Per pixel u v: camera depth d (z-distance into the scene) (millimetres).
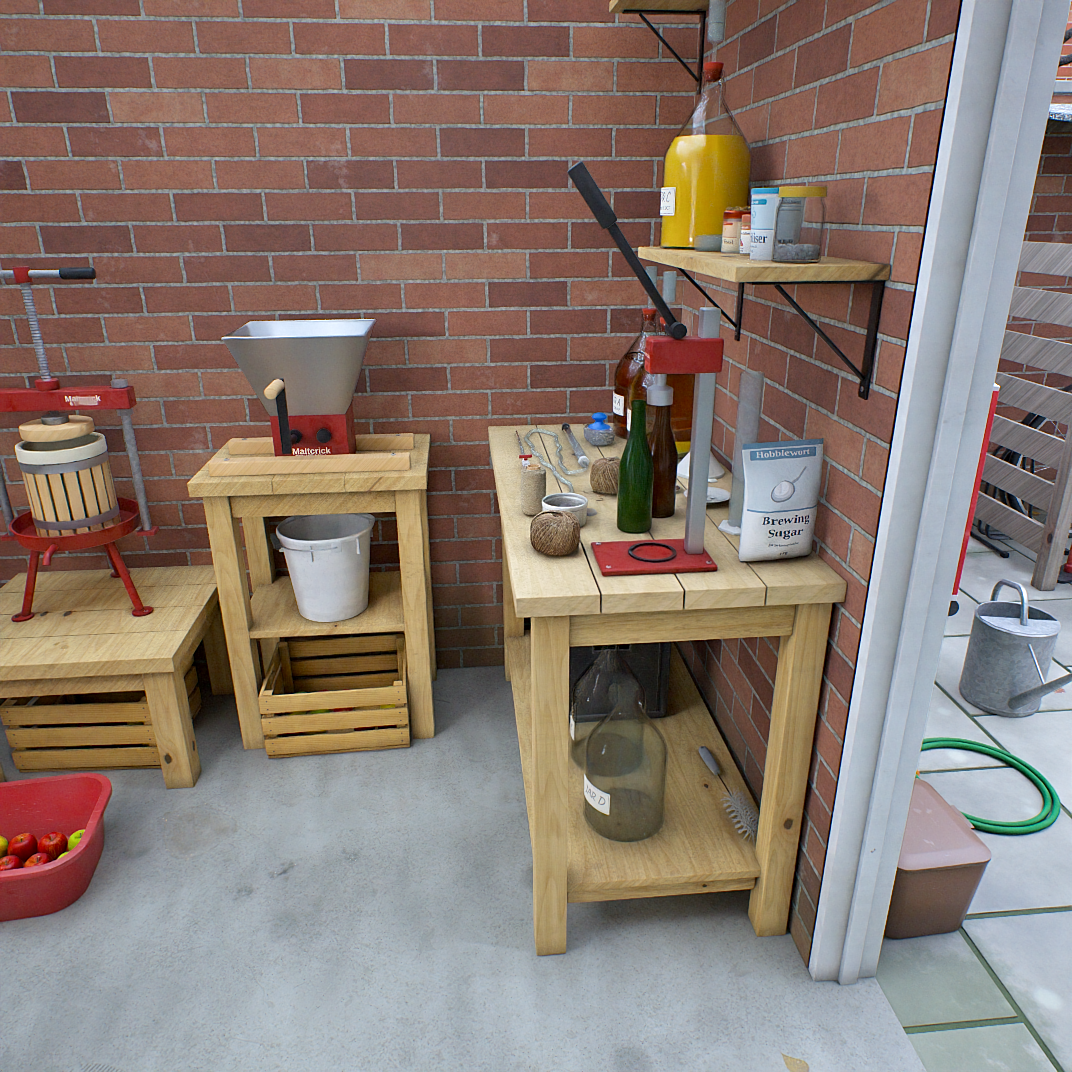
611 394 2360
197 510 2369
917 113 1100
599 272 2232
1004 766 2174
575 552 1479
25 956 1629
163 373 2220
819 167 1399
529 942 1654
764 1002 1526
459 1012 1511
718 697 2095
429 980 1574
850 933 1510
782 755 1497
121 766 2166
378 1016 1504
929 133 1074
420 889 1784
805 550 1431
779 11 1541
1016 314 3251
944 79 1037
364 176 2090
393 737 2227
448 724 2356
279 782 2120
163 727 2029
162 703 2004
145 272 2124
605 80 2062
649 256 1671
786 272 1168
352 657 2450
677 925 1691
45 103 1966
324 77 2002
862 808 1418
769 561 1437
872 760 1381
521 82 2046
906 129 1128
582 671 2028
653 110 2098
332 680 2466
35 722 2097
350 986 1562
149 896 1770
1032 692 2216
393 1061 1424
